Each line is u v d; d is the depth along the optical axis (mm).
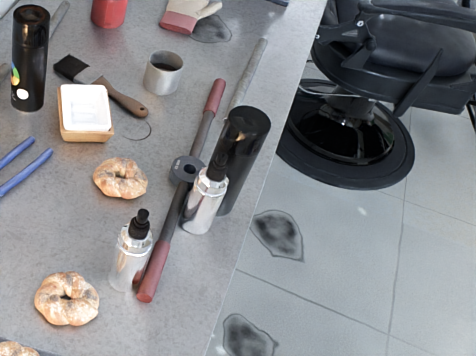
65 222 987
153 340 863
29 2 1388
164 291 917
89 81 1198
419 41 1913
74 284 880
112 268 888
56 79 1219
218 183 903
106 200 1024
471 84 1854
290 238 2085
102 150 1100
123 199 1028
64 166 1067
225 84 1226
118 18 1331
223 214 1016
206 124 1135
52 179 1045
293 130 2376
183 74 1262
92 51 1288
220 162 883
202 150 1121
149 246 832
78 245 959
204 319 891
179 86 1236
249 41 1359
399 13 1735
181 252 967
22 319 867
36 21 1006
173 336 869
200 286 928
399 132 2456
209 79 1259
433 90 1897
